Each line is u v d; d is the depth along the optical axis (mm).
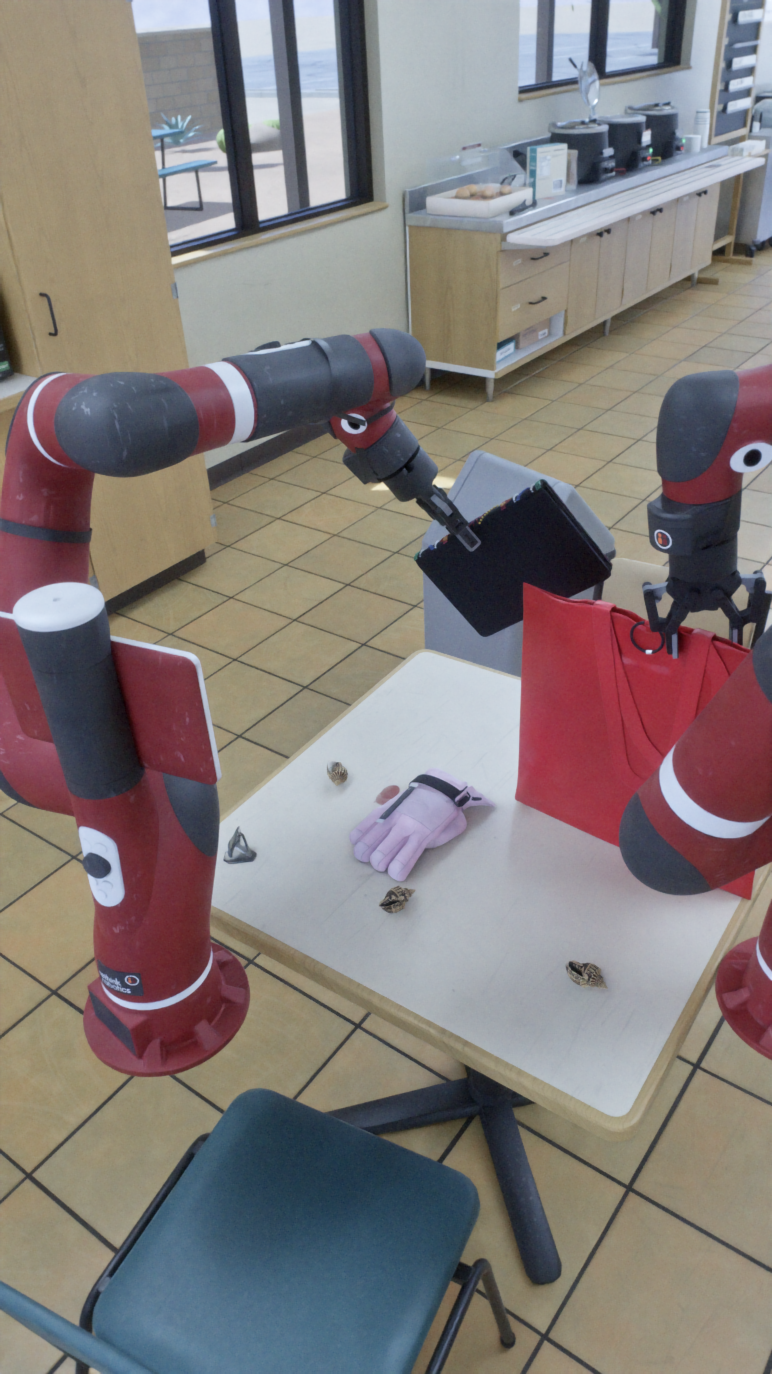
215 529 3828
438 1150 1904
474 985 1297
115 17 2834
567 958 1327
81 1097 2032
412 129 4891
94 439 1008
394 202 4958
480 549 1515
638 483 4381
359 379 1191
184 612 3640
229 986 1286
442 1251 1319
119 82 2912
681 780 918
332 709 3096
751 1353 1592
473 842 1514
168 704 984
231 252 4219
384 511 4278
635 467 4526
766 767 836
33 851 2634
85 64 2808
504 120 5476
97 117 2892
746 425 1029
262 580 3816
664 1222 1772
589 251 5540
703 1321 1634
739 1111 1939
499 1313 1498
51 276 2941
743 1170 1842
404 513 4253
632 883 1431
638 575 2075
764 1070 2010
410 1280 1289
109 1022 1237
